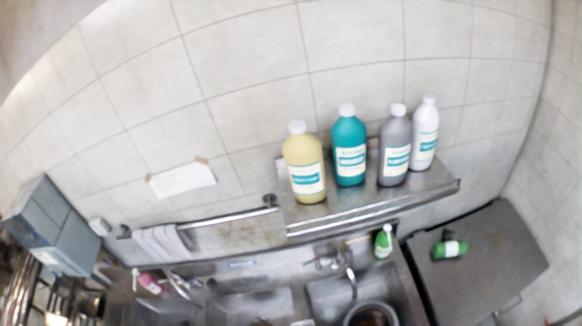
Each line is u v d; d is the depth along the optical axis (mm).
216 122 679
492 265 884
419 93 686
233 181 839
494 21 491
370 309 1192
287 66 597
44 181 644
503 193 1186
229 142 732
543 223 798
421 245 1115
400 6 494
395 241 1195
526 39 514
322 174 617
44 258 686
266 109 675
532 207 900
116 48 466
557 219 678
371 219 618
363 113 721
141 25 447
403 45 575
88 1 344
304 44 561
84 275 787
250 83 616
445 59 604
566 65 444
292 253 1160
